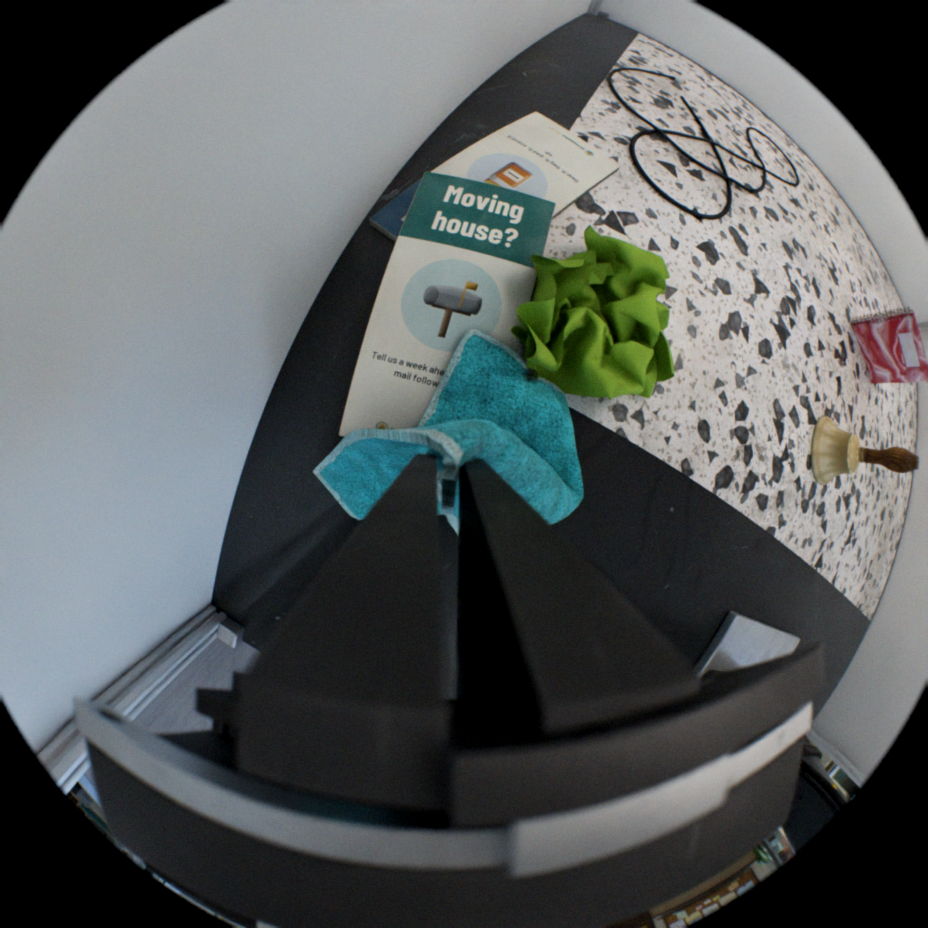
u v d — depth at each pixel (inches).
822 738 10.16
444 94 7.43
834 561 11.04
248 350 7.51
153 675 5.73
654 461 10.17
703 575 10.61
